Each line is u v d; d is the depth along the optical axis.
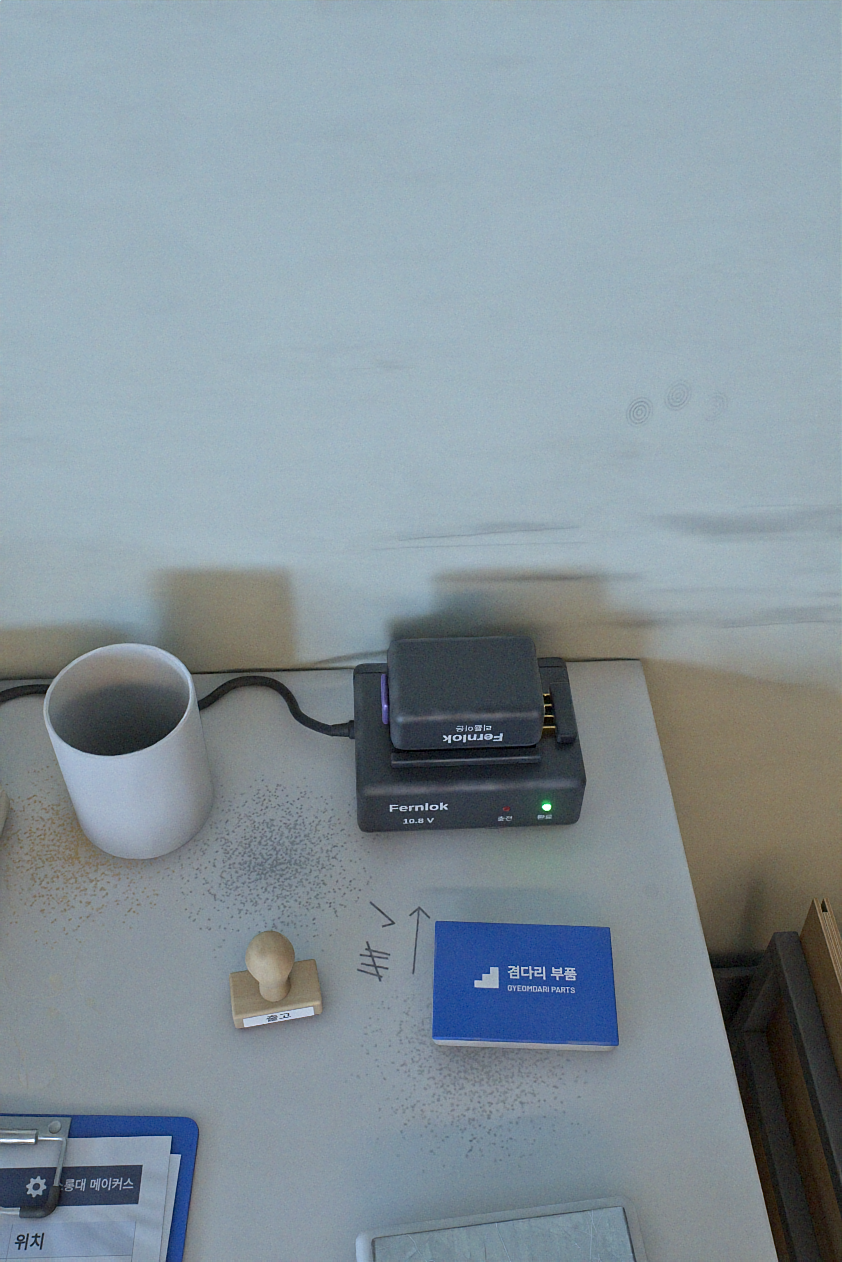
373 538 0.734
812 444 0.699
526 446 0.689
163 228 0.579
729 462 0.706
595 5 0.515
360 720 0.725
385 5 0.511
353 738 0.757
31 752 0.766
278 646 0.800
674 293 0.621
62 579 0.744
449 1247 0.556
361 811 0.708
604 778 0.761
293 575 0.753
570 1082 0.635
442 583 0.766
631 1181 0.603
